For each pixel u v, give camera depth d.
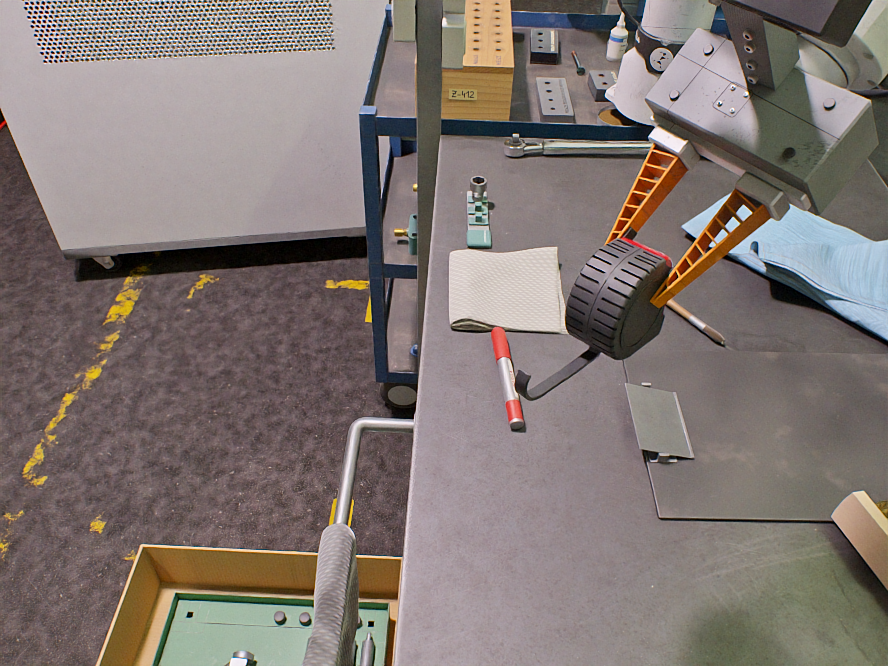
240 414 1.888
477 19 1.427
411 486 0.741
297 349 2.056
